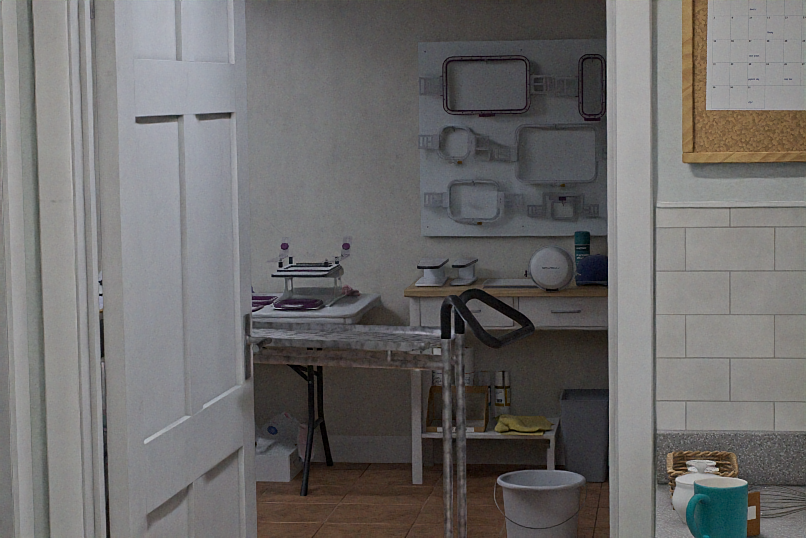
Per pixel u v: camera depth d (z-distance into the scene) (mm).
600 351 8029
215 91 4159
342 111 8086
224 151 4284
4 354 3336
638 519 3294
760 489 3206
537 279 7443
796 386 3243
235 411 4326
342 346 5101
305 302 7641
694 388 3267
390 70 8041
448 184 8000
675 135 3240
